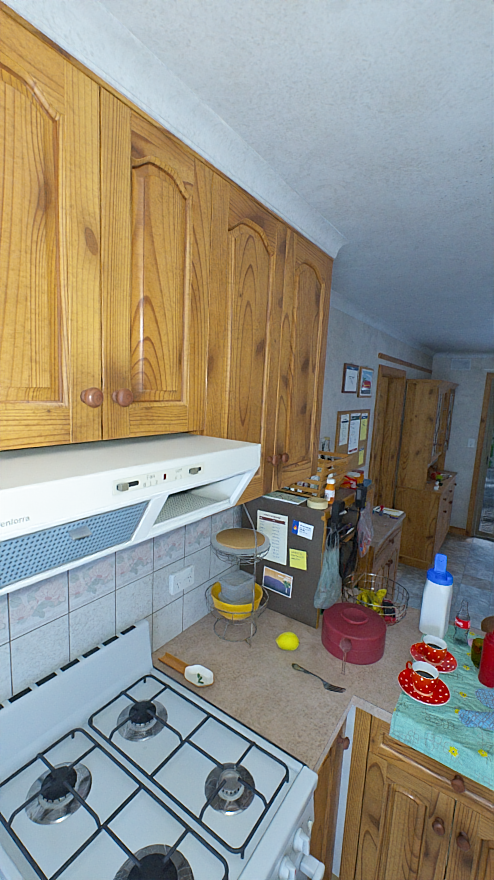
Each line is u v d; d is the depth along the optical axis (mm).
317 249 1356
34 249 589
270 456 1247
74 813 847
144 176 740
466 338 3714
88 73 624
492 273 1730
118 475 558
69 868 752
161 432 850
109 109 661
